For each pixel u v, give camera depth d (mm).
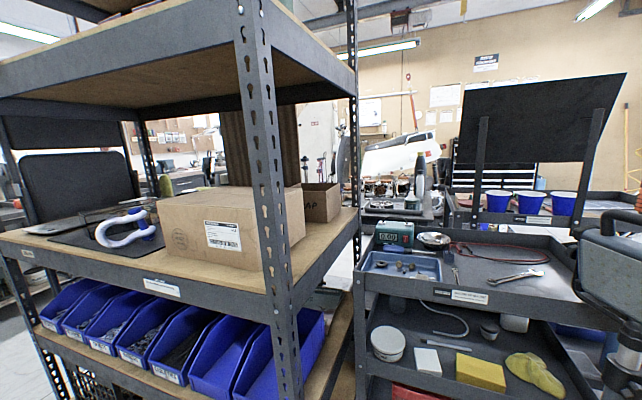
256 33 348
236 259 545
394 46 3256
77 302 960
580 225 825
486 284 627
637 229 776
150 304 886
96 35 457
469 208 951
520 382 647
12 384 1288
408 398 715
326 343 828
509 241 826
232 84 883
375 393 932
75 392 1046
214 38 372
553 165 3514
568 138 848
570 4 3069
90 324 872
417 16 2552
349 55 872
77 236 802
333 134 4602
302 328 846
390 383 968
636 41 2949
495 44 3418
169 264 584
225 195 637
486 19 3388
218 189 733
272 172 399
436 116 3886
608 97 761
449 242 863
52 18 2207
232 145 1240
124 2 1085
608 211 370
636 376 359
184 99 1107
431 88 3817
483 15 3341
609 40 3025
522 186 3281
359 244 999
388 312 932
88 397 1089
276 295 451
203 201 579
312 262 574
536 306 501
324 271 644
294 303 488
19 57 562
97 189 1195
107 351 814
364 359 684
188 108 1184
